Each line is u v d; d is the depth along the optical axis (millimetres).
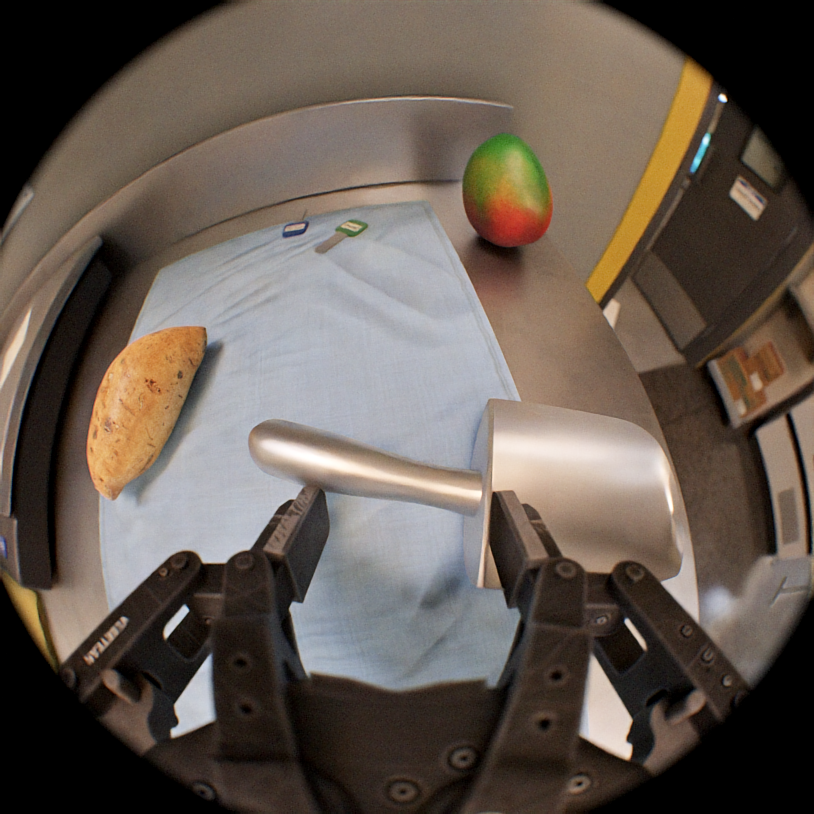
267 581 53
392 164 227
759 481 916
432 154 222
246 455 131
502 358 156
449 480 99
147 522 111
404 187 244
